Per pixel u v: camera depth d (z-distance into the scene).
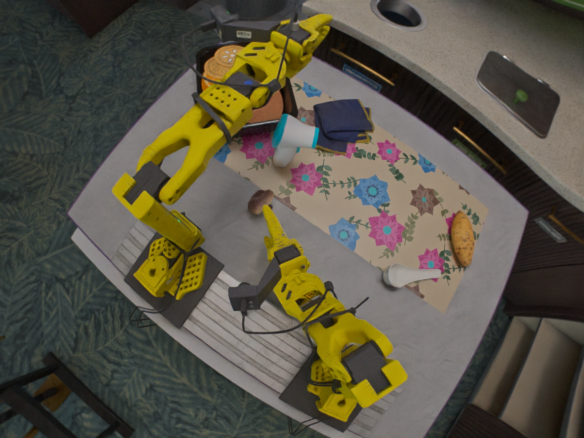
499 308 1.390
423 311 0.538
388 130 0.626
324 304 0.358
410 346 0.521
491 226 0.590
